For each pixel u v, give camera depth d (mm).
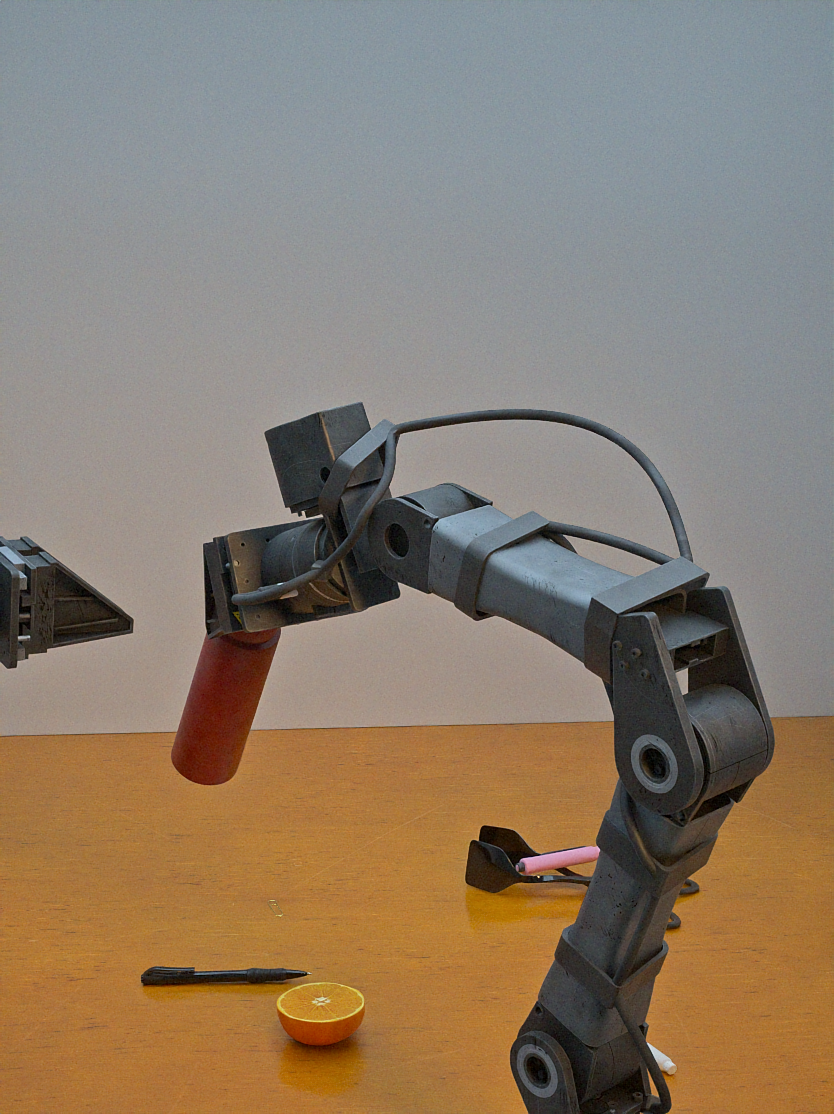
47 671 2591
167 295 2476
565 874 2243
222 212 2454
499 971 2086
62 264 2461
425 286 2486
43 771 2517
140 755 2556
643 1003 1619
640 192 2468
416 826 2377
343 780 2488
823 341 2524
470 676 2616
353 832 2365
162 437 2520
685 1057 1943
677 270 2494
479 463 2545
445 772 2507
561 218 2472
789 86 2444
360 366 2508
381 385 2515
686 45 2427
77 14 2389
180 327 2487
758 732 1501
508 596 1557
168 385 2504
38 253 2457
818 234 2490
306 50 2410
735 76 2438
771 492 2571
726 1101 1878
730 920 2176
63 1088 1903
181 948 2131
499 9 2407
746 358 2526
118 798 2448
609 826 1537
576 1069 1615
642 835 1520
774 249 2493
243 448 2528
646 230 2480
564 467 2551
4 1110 1872
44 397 2502
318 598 1714
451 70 2423
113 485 2533
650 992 1619
